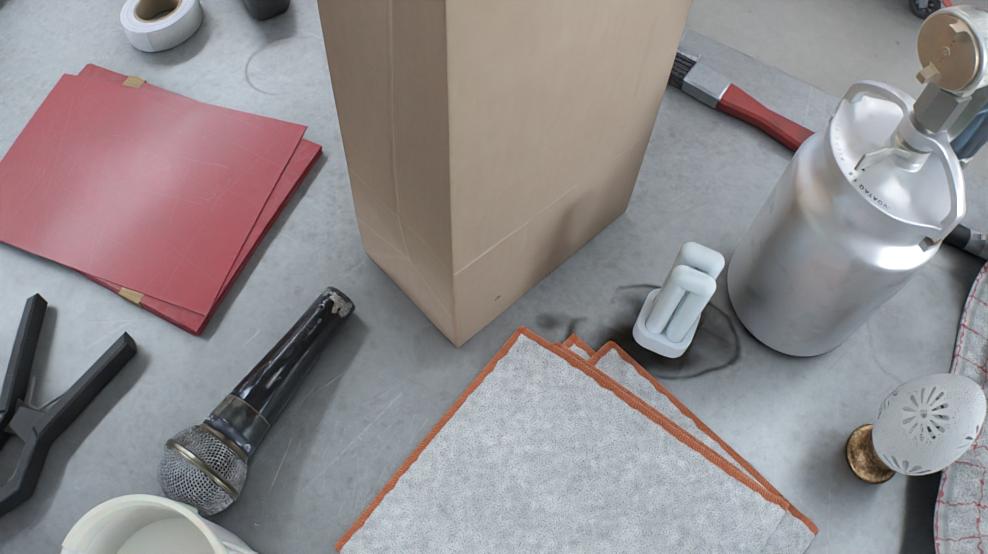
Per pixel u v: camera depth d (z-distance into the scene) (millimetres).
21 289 464
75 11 605
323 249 479
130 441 414
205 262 463
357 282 467
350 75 319
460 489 395
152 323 453
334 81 333
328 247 479
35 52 581
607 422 413
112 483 401
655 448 405
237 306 459
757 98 545
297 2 597
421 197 338
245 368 438
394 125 316
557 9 242
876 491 396
